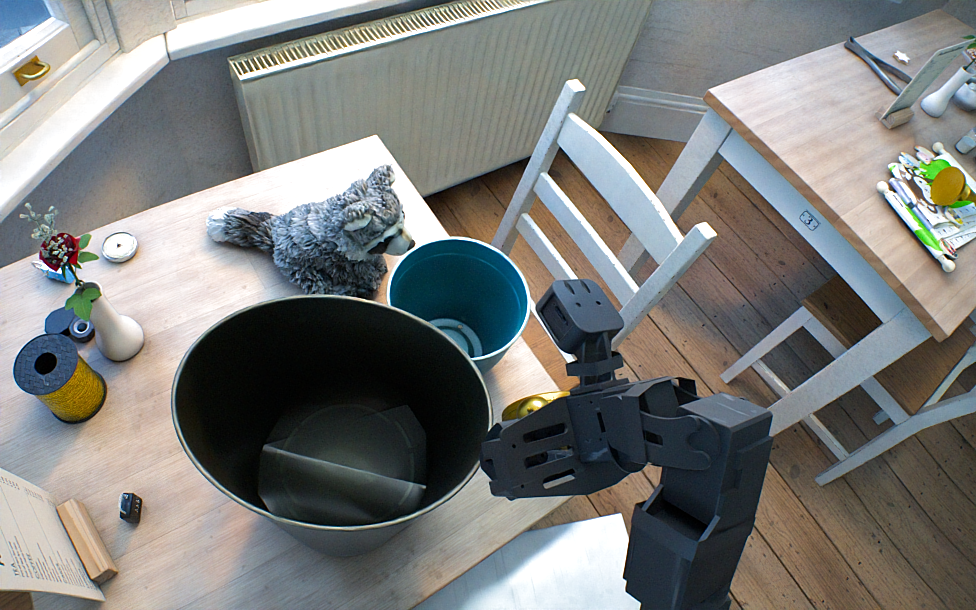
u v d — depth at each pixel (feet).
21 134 2.917
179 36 3.522
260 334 1.846
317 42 4.042
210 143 4.460
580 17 5.101
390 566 2.319
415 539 2.385
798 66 4.632
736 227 7.002
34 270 2.719
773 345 5.134
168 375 2.574
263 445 2.193
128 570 2.145
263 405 2.101
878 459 5.665
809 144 4.118
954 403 3.936
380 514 2.120
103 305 2.311
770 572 4.938
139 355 2.598
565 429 1.322
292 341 1.953
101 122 3.186
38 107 2.953
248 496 1.855
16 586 1.531
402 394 2.226
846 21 6.096
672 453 1.068
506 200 6.674
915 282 3.592
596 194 6.940
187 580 2.170
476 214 6.497
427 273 2.659
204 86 4.049
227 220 2.859
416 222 3.223
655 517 1.105
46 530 1.913
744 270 6.668
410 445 2.246
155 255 2.870
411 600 2.267
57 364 2.187
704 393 5.760
